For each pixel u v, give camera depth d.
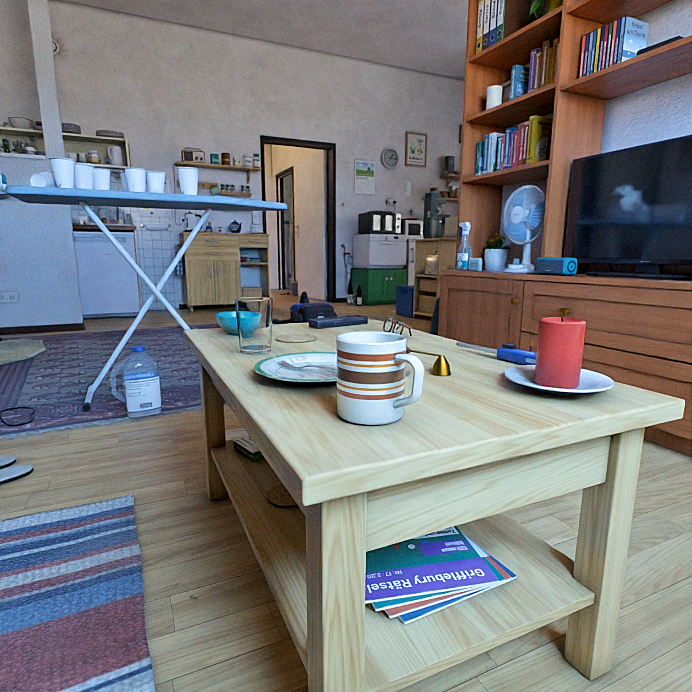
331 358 0.812
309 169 6.564
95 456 1.510
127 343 3.398
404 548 0.767
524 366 0.737
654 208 1.690
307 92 5.743
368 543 0.504
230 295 5.393
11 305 3.781
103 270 4.640
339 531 0.467
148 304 2.146
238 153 5.536
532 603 0.674
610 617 0.706
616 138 2.028
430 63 6.054
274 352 0.927
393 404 0.526
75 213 4.953
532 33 2.064
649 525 1.132
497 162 2.367
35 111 4.661
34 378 2.432
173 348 3.220
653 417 0.606
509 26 2.213
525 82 2.248
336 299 6.408
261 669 0.736
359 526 0.477
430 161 6.638
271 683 0.712
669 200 1.642
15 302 3.789
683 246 1.613
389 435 0.502
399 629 0.627
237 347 0.976
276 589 0.701
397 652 0.590
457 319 2.473
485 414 0.569
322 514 0.456
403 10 4.745
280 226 8.539
